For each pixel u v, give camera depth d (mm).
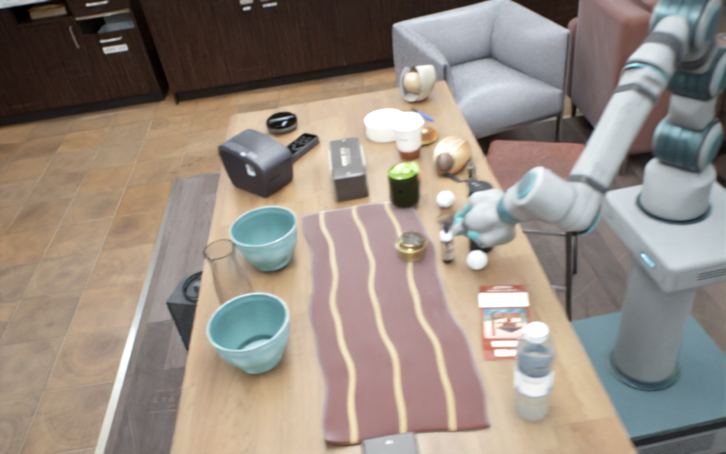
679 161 1386
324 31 4456
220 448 1108
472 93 3123
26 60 4451
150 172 3906
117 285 3029
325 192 1739
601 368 1898
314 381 1203
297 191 1762
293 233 1440
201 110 4567
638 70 1089
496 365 1177
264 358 1175
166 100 4803
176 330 2720
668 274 1358
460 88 3177
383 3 4377
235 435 1126
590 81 3288
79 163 4133
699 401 1764
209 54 4475
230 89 4723
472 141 1860
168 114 4586
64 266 3213
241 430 1133
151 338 2701
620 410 1773
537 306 1286
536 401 1033
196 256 3136
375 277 1421
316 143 1960
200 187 3679
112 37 4413
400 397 1144
